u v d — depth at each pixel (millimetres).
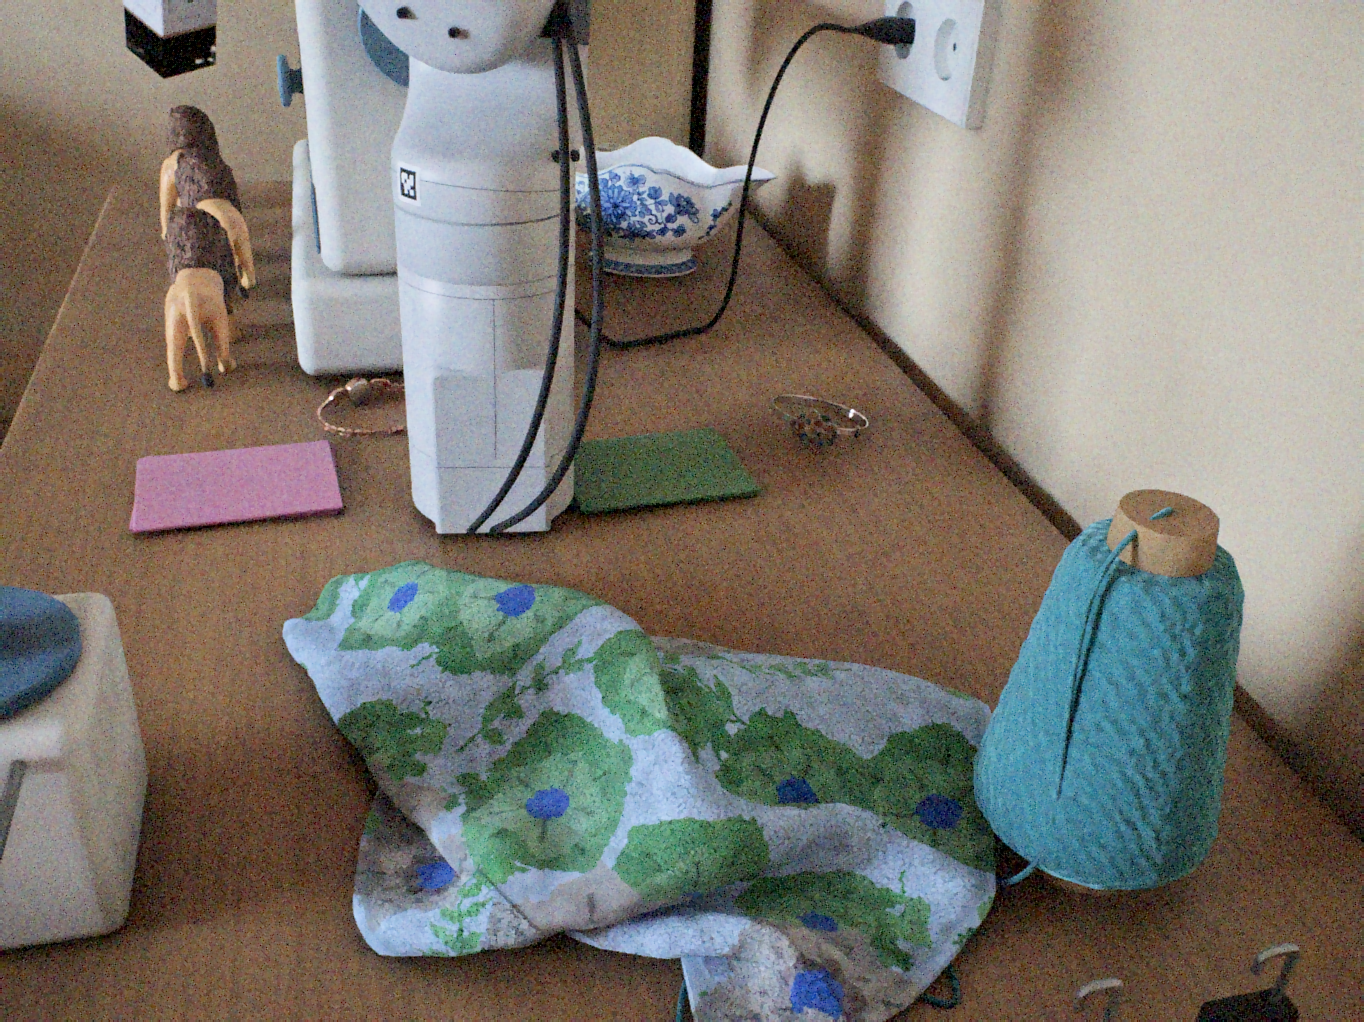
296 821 511
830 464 802
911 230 952
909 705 561
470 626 566
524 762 508
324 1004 437
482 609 571
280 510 709
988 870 496
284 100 799
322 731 559
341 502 720
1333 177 545
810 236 1158
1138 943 478
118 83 2027
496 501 621
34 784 414
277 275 1043
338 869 490
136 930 460
